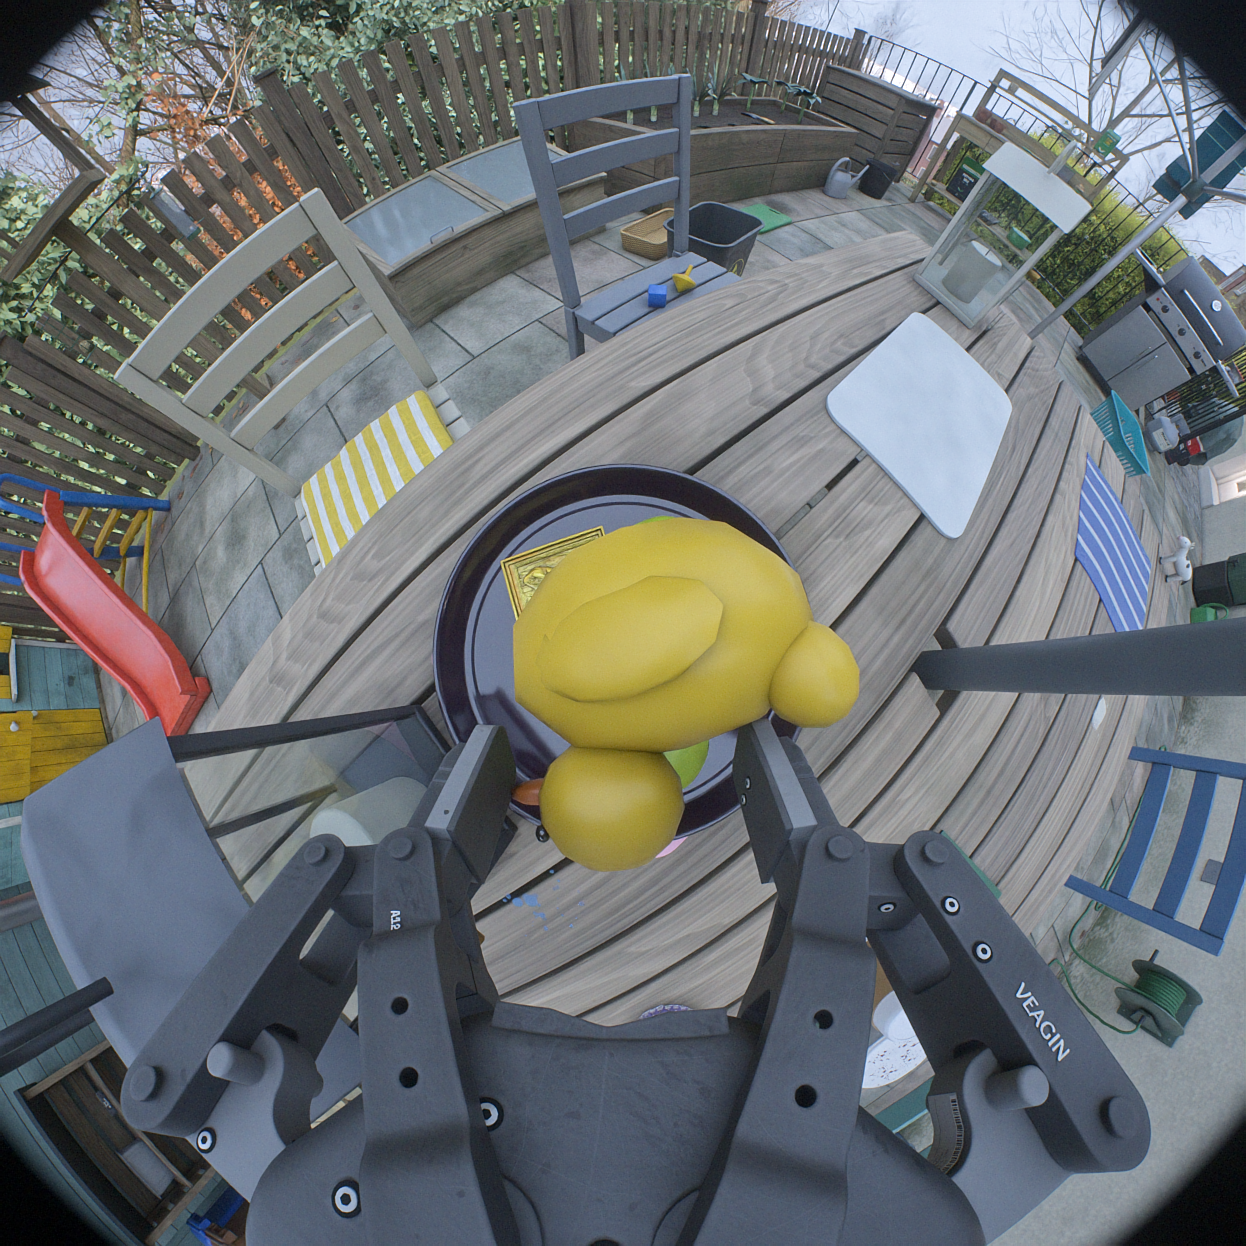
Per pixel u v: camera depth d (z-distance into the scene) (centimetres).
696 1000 22.3
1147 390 80.4
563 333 115.5
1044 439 28.7
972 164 87.7
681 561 6.6
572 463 28.4
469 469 28.6
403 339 49.8
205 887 5.3
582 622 6.7
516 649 8.3
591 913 23.9
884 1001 13.8
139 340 125.8
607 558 7.2
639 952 23.3
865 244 33.5
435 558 28.8
